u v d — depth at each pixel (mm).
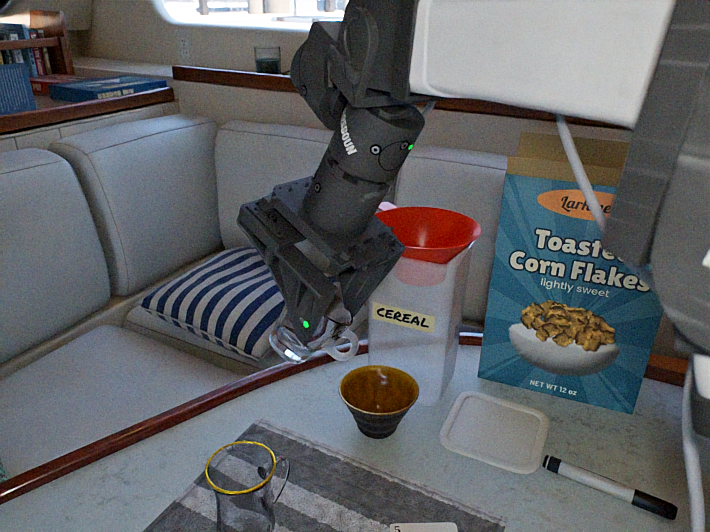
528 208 636
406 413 629
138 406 1098
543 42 251
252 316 1219
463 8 285
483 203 1284
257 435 642
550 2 244
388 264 500
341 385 642
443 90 312
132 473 593
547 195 623
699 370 215
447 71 304
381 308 655
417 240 694
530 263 662
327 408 692
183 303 1276
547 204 627
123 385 1159
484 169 1284
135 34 2051
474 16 281
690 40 178
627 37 216
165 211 1525
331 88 421
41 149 1313
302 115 1596
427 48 309
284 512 548
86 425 1047
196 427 657
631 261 213
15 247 1181
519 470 604
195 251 1654
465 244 601
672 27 182
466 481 592
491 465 613
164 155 1515
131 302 1498
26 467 962
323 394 715
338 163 419
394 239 487
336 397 711
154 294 1322
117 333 1334
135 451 621
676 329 218
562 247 640
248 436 640
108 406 1095
